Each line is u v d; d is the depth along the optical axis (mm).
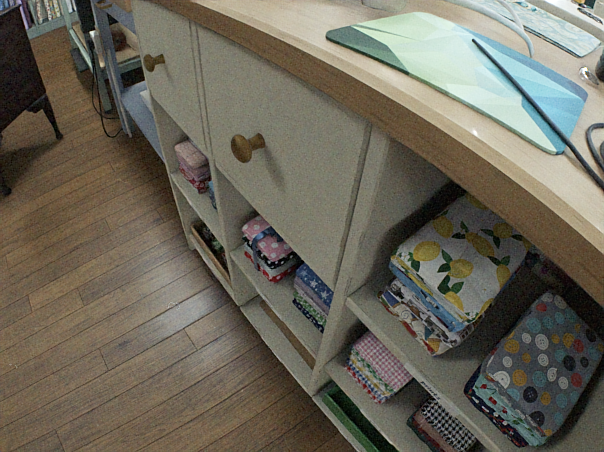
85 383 845
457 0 229
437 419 444
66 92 1943
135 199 1328
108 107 1722
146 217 1269
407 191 328
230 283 968
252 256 715
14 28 1101
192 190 882
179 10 353
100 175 1417
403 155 275
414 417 505
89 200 1317
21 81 1241
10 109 1222
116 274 1099
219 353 948
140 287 1073
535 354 280
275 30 245
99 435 752
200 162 805
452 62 215
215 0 302
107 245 1175
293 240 456
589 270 127
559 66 255
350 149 285
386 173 275
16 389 792
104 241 1186
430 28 263
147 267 1125
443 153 176
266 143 397
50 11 2928
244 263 744
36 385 814
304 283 600
